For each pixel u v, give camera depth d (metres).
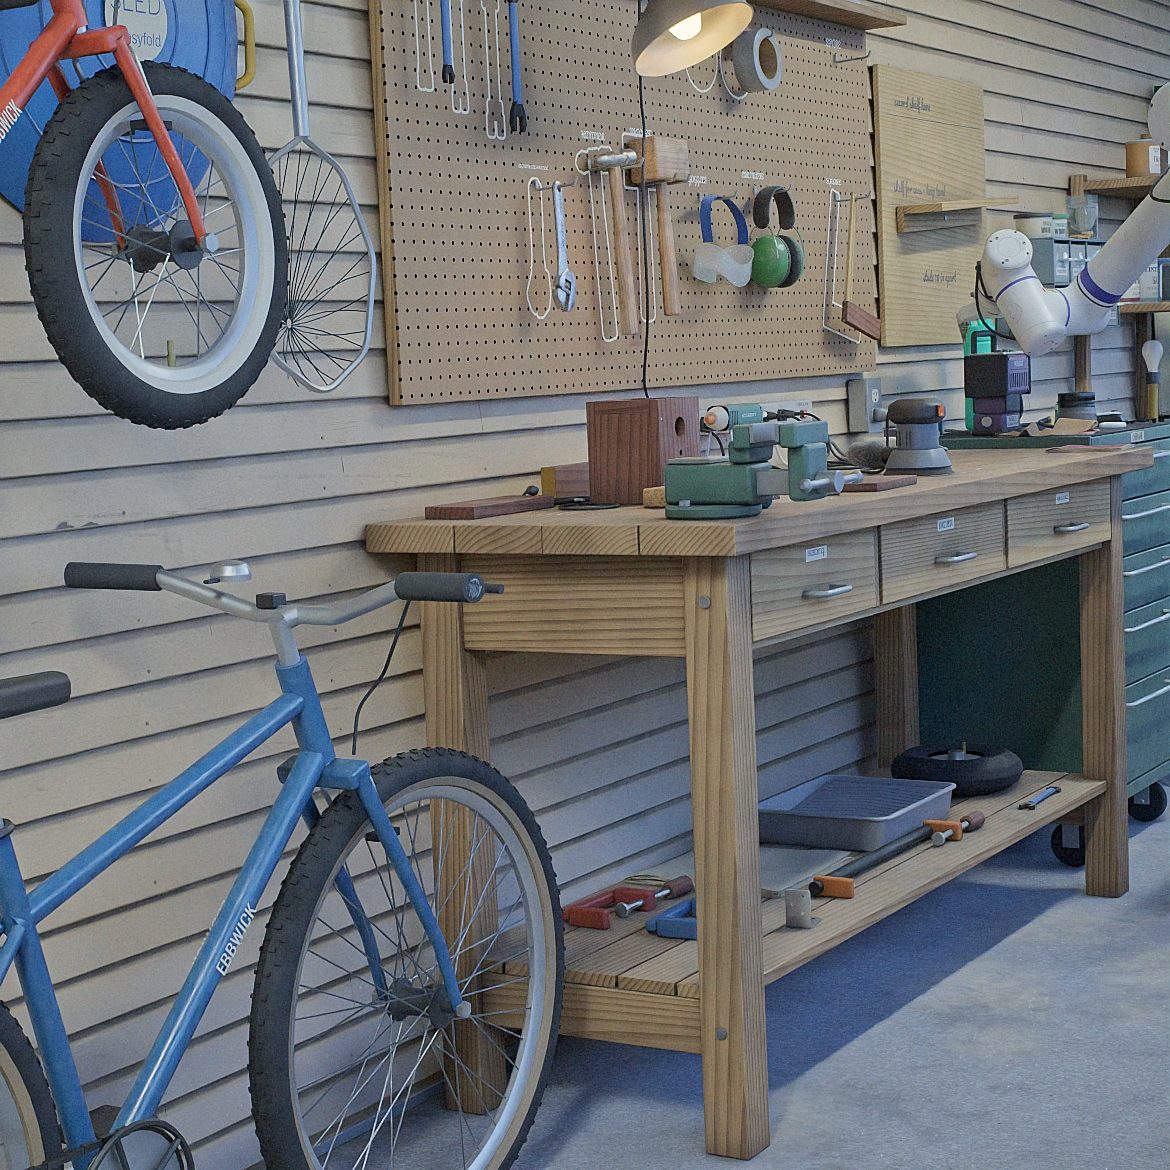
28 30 2.616
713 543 2.987
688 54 3.706
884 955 4.157
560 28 3.676
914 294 4.950
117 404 2.451
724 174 4.167
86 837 2.822
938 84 5.043
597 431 3.474
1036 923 4.335
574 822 3.814
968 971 4.027
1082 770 4.683
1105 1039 3.606
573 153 3.717
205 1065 3.022
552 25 3.655
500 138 3.531
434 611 3.312
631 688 3.966
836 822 3.965
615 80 3.827
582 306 3.749
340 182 3.237
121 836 2.364
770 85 4.169
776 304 4.358
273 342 2.657
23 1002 2.741
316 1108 3.229
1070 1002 3.811
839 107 4.583
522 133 3.585
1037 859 4.862
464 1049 3.375
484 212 3.498
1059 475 4.023
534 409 3.685
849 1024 3.746
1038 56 5.638
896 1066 3.519
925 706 4.854
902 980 3.989
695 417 3.513
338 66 3.234
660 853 4.074
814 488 2.992
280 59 3.123
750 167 4.255
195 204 2.474
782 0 4.226
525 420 3.659
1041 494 4.078
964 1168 3.074
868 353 4.725
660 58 3.692
